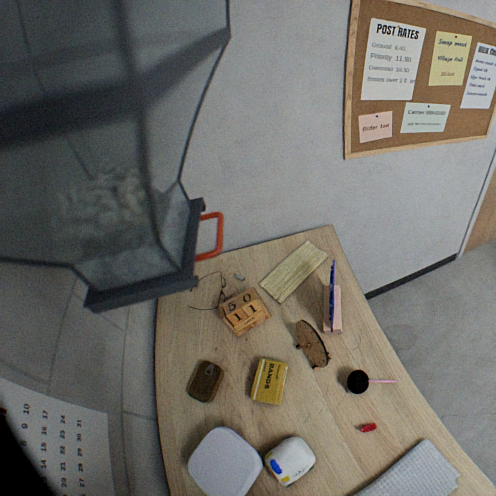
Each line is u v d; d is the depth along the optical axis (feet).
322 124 2.396
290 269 2.286
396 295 5.294
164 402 0.774
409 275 5.520
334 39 1.980
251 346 1.521
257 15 1.427
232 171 1.952
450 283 5.947
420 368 4.037
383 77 2.515
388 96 2.693
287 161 2.338
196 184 1.723
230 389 1.156
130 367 0.690
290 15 1.604
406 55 2.526
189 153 1.559
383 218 3.872
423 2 2.238
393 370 1.805
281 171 2.345
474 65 3.206
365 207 3.485
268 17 1.495
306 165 2.521
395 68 2.540
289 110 2.076
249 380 1.289
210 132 1.631
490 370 4.272
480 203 5.576
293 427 1.147
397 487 0.977
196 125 1.509
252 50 1.556
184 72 0.434
